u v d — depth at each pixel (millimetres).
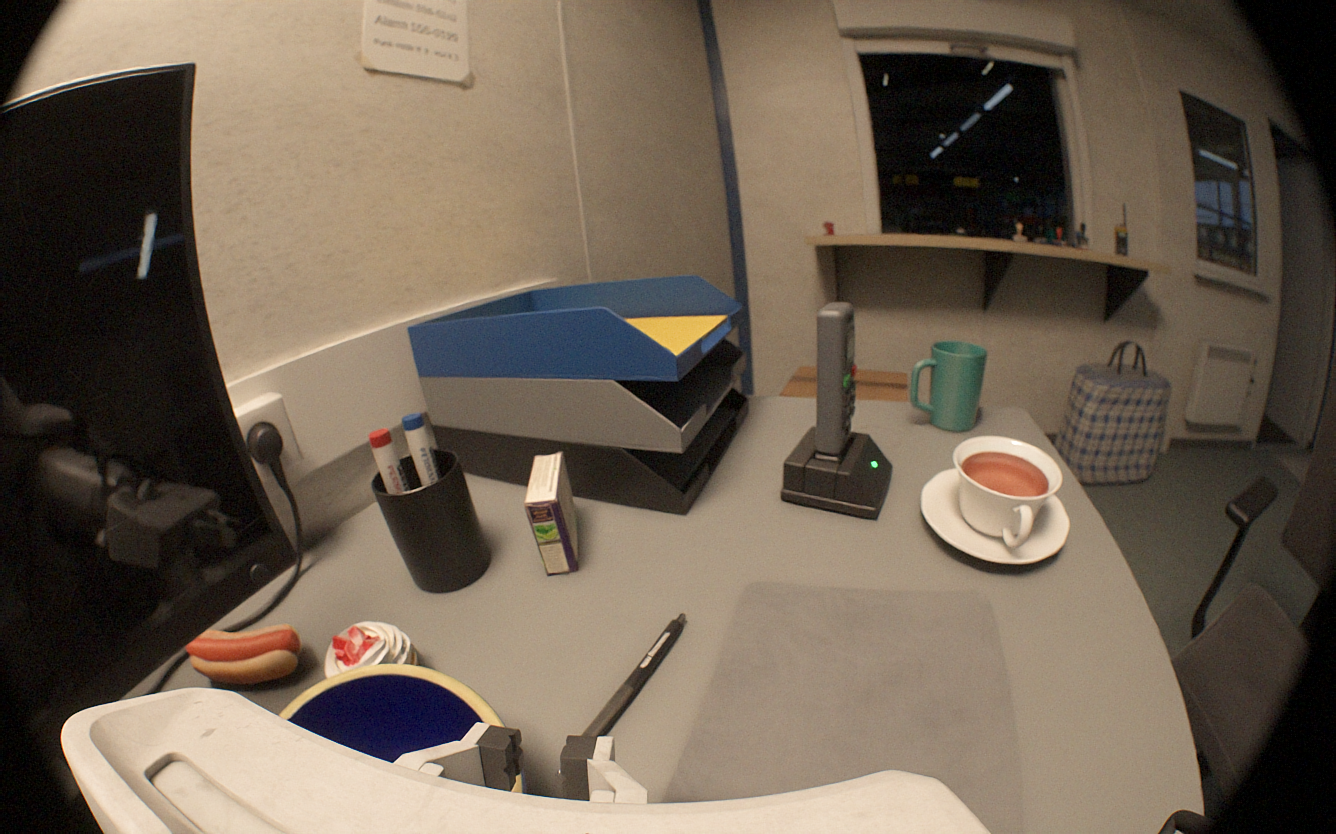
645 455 514
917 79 13806
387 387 504
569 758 96
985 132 19080
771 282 1958
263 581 168
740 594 301
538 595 321
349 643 206
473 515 347
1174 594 560
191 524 135
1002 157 24562
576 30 788
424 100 496
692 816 61
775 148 1717
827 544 336
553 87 754
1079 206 1158
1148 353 1153
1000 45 1013
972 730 147
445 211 574
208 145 240
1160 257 961
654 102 1175
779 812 60
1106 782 69
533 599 317
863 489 353
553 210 806
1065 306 1352
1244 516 165
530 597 319
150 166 98
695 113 1500
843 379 353
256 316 341
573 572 346
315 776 51
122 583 87
